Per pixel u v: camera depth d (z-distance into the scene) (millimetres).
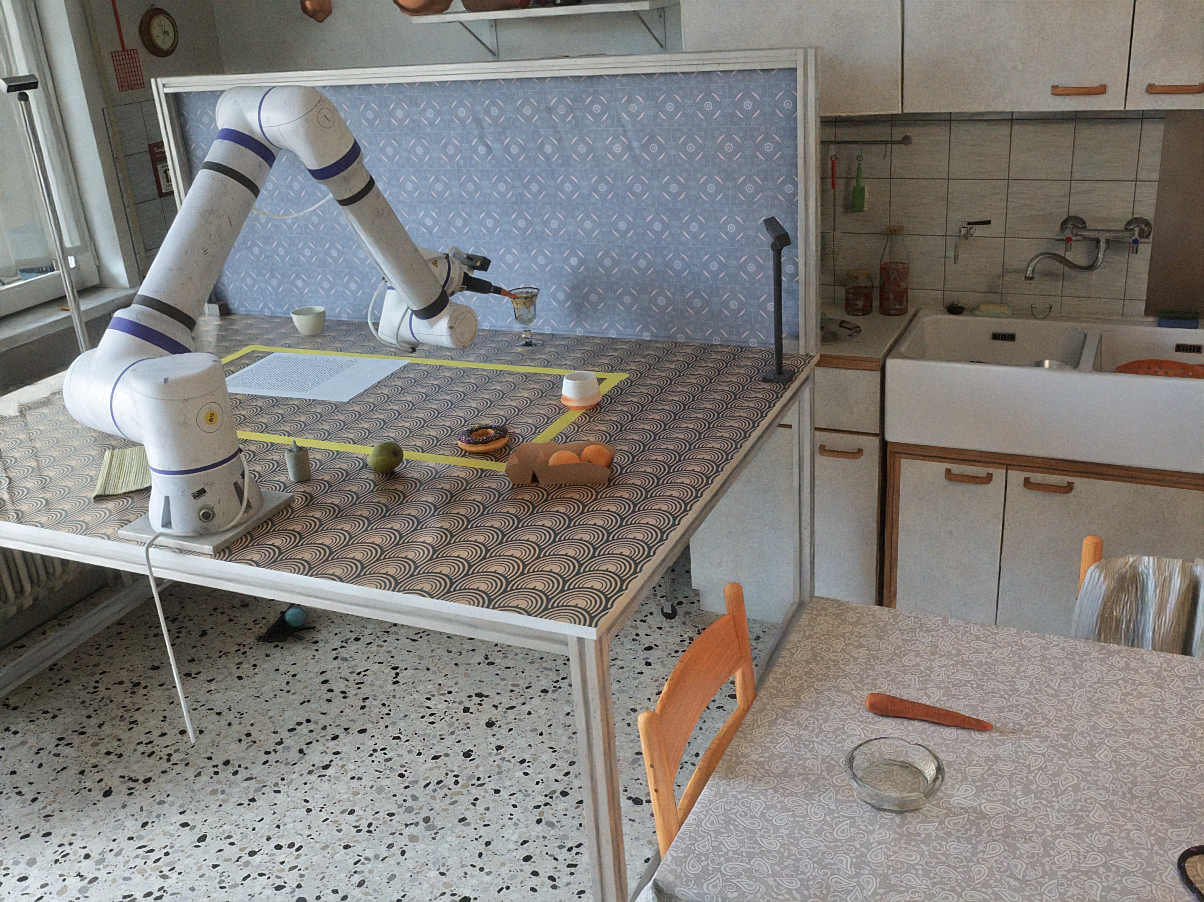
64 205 3510
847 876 1344
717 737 1805
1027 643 1757
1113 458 2631
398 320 2607
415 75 2882
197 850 2593
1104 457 2639
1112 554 2736
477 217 2999
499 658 3237
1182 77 2398
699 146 2678
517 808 2648
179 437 1969
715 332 2841
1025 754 1520
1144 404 2556
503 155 2899
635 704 2988
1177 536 2653
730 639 1819
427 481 2201
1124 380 2555
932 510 2895
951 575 2940
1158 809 1405
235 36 3811
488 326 3114
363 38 3602
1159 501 2641
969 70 2573
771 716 1637
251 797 2752
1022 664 1709
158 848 2608
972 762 1514
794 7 2686
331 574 1881
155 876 2524
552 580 1808
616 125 2743
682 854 1396
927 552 2945
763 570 3181
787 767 1533
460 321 2537
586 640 1698
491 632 1773
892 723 1603
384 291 3214
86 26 3372
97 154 3462
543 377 2714
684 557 3704
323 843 2586
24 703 3198
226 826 2662
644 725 1514
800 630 1837
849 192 3117
